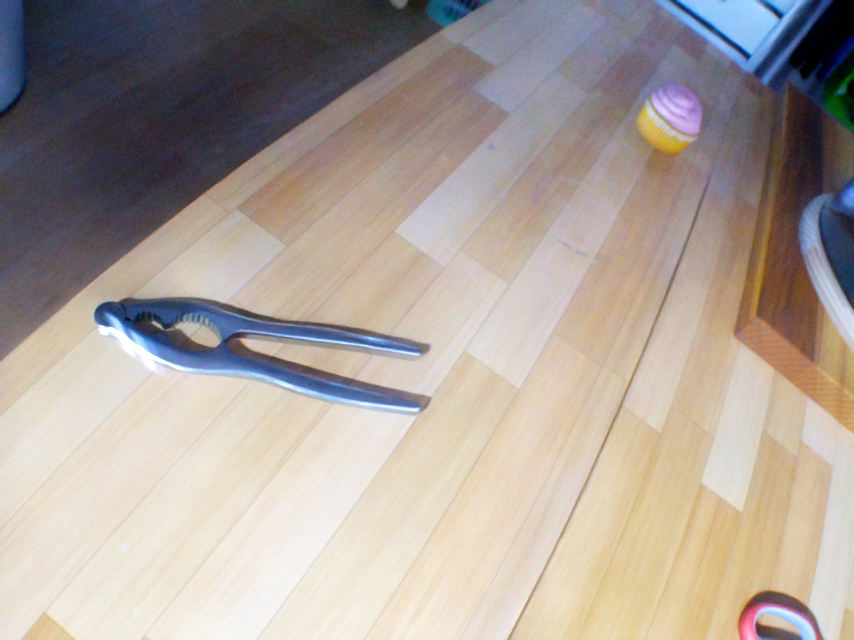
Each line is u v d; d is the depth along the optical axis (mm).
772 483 439
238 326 348
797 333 495
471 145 513
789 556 409
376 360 379
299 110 1815
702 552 386
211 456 315
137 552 277
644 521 384
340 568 308
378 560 317
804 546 418
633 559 367
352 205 435
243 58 1858
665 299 502
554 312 449
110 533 276
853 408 487
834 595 404
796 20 1781
